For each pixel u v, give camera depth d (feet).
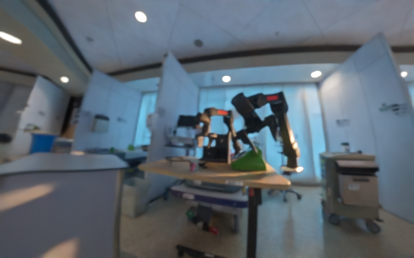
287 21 6.564
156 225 3.822
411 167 3.320
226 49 9.316
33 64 7.715
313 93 9.749
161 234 3.426
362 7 4.829
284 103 1.912
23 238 0.798
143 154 8.981
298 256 2.653
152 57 10.497
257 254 2.848
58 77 10.363
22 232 0.797
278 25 6.904
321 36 7.207
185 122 7.579
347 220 3.868
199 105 12.040
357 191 3.212
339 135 7.450
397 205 3.606
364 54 5.290
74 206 1.133
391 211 3.769
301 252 2.774
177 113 8.175
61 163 1.297
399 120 3.788
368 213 3.152
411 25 5.072
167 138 7.001
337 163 3.868
